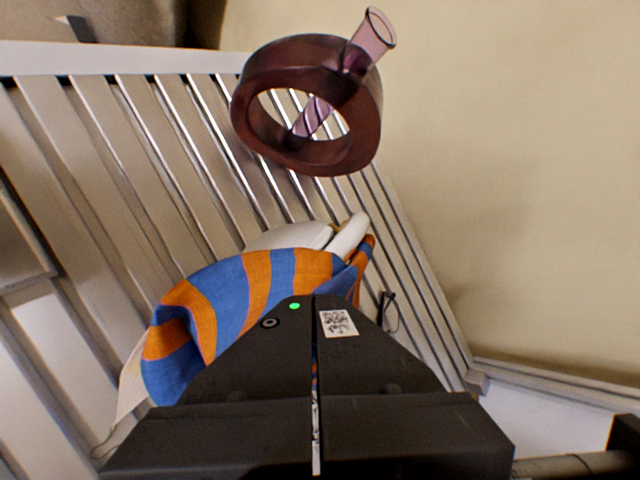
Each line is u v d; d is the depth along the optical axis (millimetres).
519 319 443
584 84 276
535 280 398
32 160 161
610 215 303
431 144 434
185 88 232
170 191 216
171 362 162
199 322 177
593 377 390
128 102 207
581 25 260
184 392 58
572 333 388
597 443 288
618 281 322
